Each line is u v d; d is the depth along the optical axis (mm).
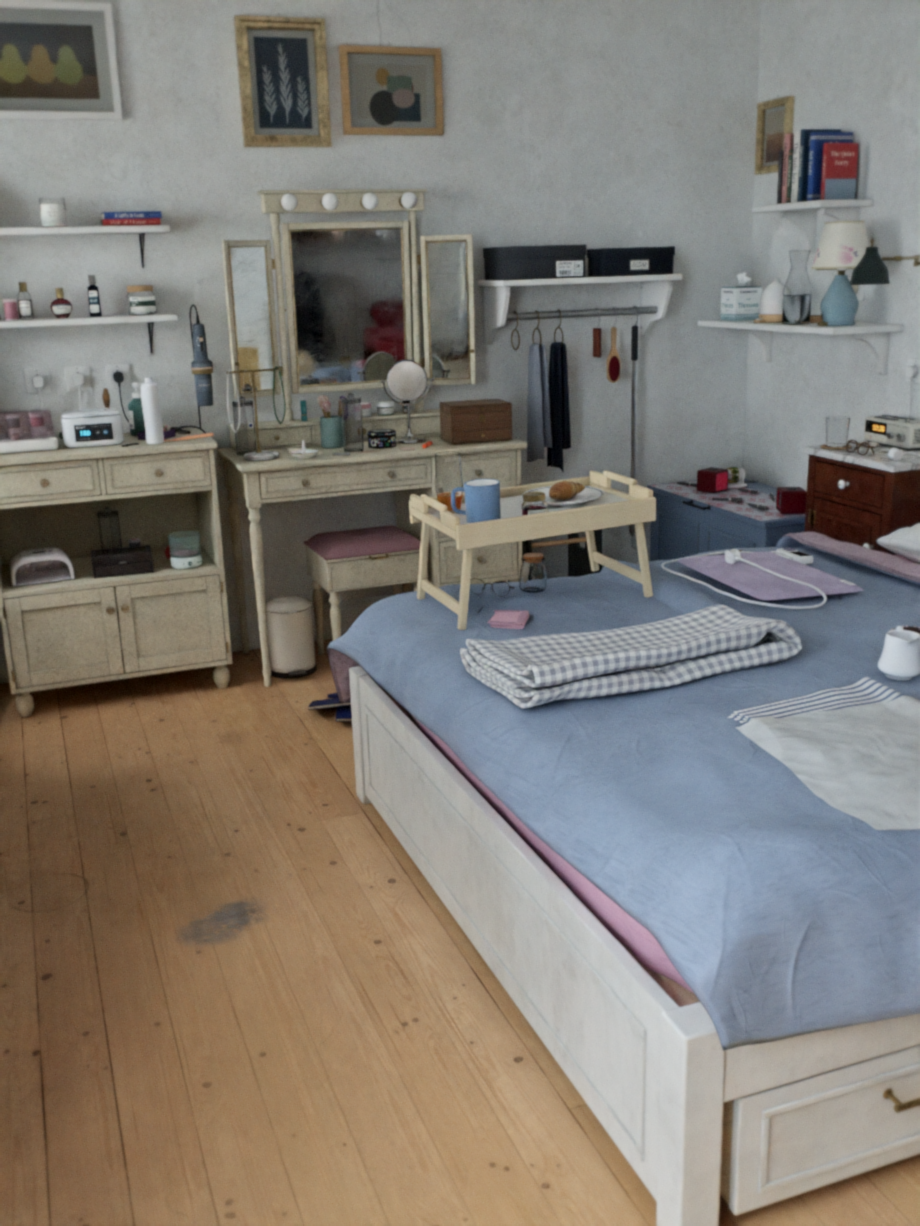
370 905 2638
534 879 2045
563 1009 1995
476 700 2306
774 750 1952
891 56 3908
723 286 4760
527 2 4203
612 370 4530
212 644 3967
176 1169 1879
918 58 3798
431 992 2315
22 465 3616
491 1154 1890
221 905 2658
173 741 3597
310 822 3043
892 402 4109
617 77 4386
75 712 3862
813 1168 1740
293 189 4091
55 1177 1870
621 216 4532
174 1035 2210
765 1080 1655
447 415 4120
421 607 2879
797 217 4332
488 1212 1774
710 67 4502
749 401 4907
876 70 3980
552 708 2229
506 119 4284
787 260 4555
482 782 2186
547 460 4613
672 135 4519
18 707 3814
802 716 2076
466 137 4250
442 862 2545
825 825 1674
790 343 4602
